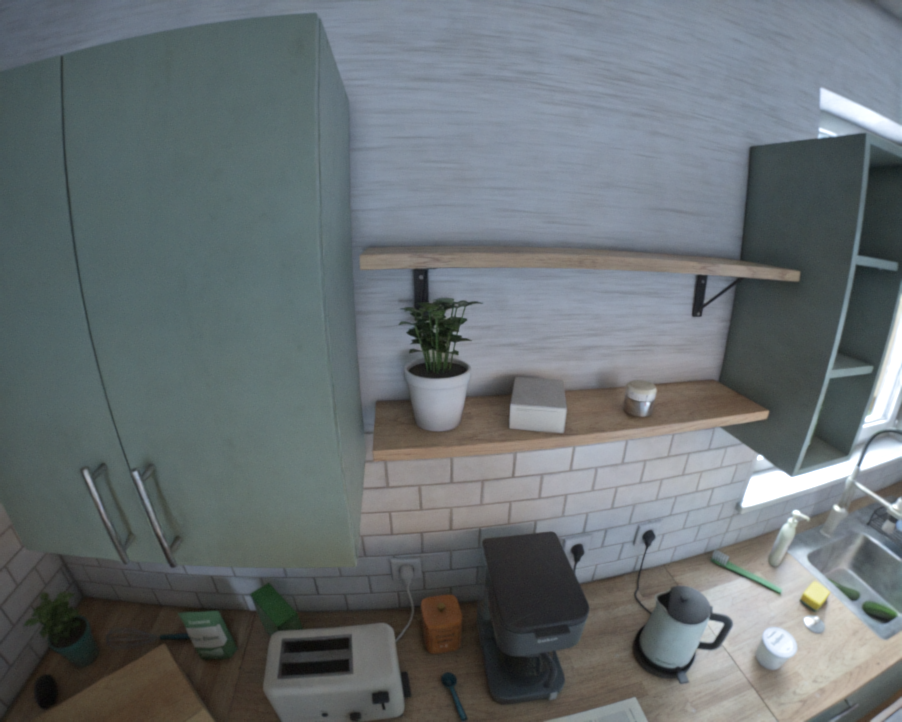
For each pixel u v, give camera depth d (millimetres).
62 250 363
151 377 429
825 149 575
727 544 1206
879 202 624
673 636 775
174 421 451
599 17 644
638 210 788
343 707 687
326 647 782
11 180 323
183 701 606
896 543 1025
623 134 732
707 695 731
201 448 467
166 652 705
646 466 1010
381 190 714
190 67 328
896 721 199
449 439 696
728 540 1199
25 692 606
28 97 297
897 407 1337
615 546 1098
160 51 315
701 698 727
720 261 705
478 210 750
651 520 1088
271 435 475
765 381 800
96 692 571
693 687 759
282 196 390
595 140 730
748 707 676
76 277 376
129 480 468
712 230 824
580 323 854
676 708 716
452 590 1061
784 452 740
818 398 655
